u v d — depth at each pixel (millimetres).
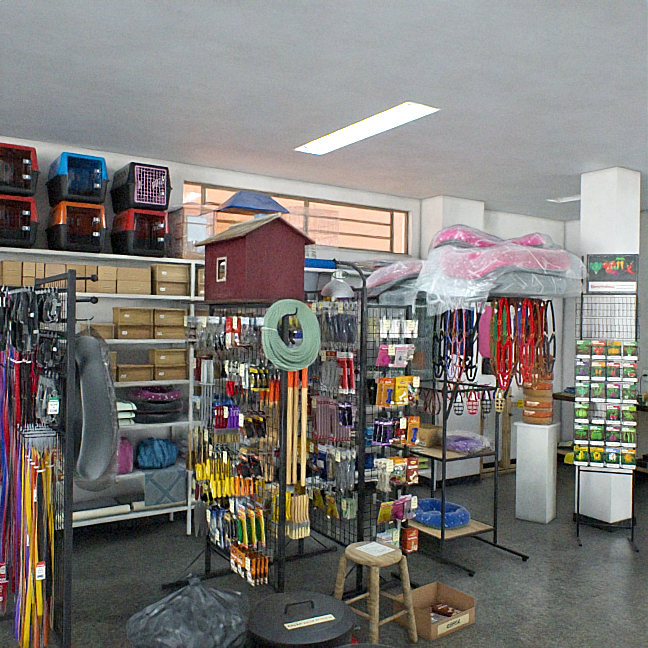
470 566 4410
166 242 4721
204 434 4053
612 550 4766
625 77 3299
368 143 4614
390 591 3983
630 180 5275
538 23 2719
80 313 4880
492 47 2964
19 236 4187
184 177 5315
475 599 3888
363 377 3907
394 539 3953
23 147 4201
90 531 4928
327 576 4199
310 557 4528
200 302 3761
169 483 4836
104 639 3336
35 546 2794
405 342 4119
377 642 3167
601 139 4418
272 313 3209
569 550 4751
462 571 4320
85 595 3855
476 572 4306
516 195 6423
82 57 3156
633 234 5307
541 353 4314
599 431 4954
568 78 3325
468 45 2947
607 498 5210
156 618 2097
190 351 4921
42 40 2968
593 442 4925
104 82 3491
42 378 2950
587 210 5393
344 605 2640
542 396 5424
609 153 4779
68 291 2799
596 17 2657
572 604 3841
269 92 3604
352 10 2631
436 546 4790
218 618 2146
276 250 3415
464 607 3643
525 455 5471
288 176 5731
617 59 3076
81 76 3408
